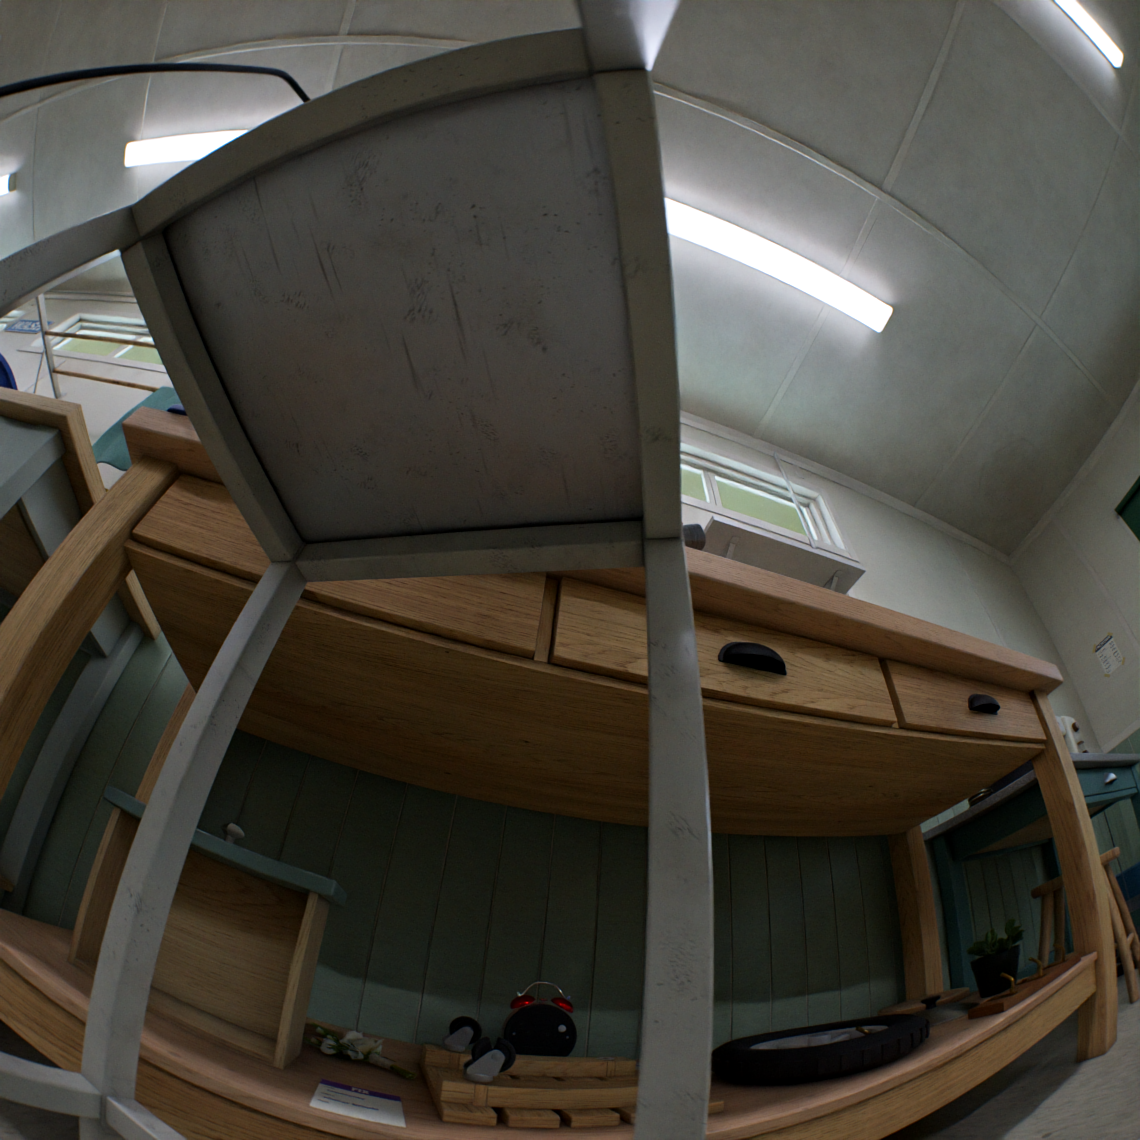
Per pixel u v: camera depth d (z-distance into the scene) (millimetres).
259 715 725
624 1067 430
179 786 273
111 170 1383
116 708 770
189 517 511
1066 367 1770
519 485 400
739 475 2273
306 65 1241
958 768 714
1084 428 1972
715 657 604
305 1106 185
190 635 581
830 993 750
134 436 518
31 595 349
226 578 492
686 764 256
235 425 363
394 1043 503
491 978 688
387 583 542
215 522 520
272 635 404
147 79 1064
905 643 679
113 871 326
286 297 297
